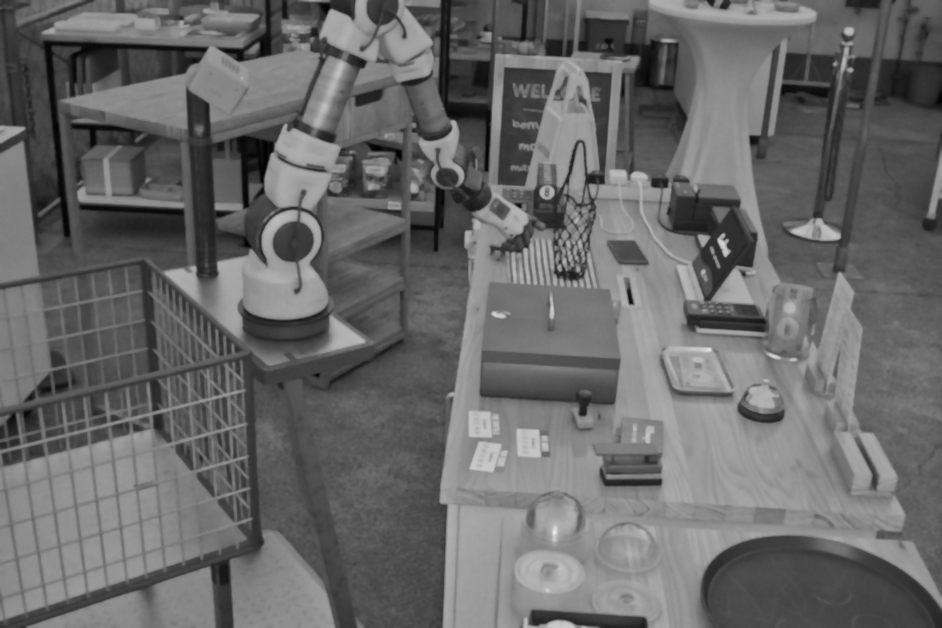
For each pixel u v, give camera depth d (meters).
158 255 4.700
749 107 6.736
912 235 5.366
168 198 4.825
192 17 4.744
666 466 1.818
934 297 4.622
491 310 2.143
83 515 2.034
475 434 1.889
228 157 4.756
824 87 8.475
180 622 2.321
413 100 2.004
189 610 2.358
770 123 6.768
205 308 2.077
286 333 1.955
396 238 5.013
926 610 1.483
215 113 2.967
